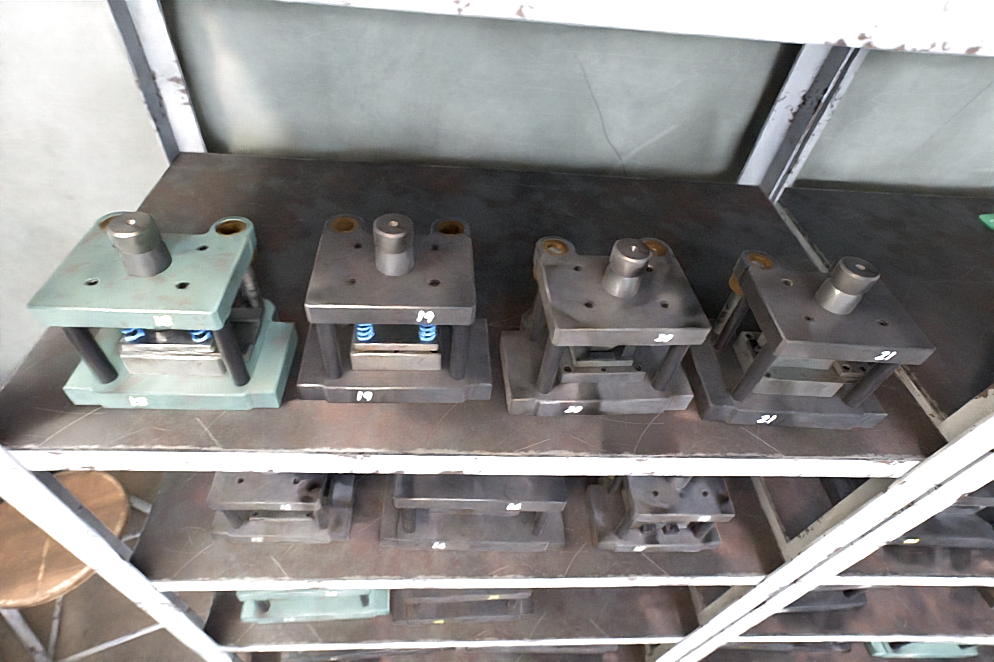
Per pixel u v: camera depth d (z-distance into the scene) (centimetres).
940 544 95.9
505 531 87.6
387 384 59.1
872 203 102.7
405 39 89.6
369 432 58.0
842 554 82.4
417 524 87.1
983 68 97.0
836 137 105.5
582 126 102.0
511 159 106.5
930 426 65.4
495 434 59.2
